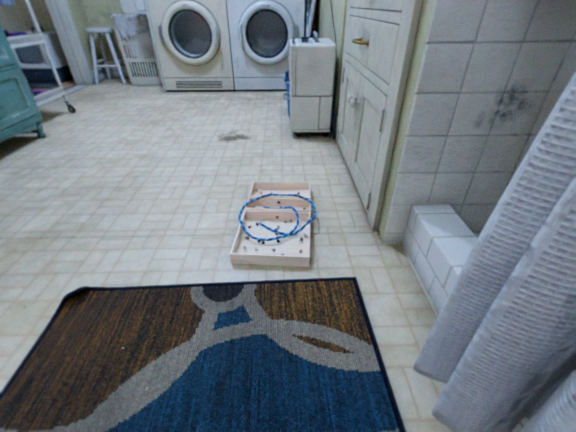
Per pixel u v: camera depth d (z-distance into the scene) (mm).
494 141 836
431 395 630
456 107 784
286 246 1006
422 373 556
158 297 827
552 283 308
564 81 756
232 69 2679
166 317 774
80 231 1084
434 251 804
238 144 1743
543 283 312
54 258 971
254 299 819
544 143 302
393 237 1011
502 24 687
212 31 2475
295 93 1683
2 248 1012
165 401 612
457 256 751
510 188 339
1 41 1551
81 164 1532
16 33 1847
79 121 2083
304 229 1081
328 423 579
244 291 842
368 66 1098
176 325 755
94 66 2939
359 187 1250
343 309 792
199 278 897
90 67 3000
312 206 1141
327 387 632
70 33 2748
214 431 569
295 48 1562
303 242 1022
